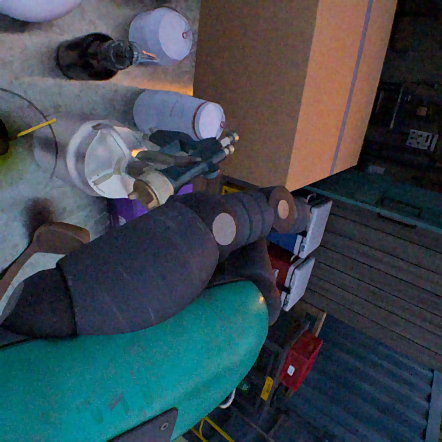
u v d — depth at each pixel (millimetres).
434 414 2729
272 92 804
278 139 840
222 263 170
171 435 74
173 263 76
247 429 2493
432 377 3209
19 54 294
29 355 52
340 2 722
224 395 94
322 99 856
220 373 82
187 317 76
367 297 2003
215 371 79
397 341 1923
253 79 831
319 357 3401
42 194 382
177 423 76
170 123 402
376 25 1017
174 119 394
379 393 2967
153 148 505
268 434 2417
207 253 87
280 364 2048
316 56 727
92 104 389
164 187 230
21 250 385
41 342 55
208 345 76
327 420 2633
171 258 76
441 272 1630
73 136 277
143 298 68
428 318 1743
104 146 276
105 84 392
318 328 2353
